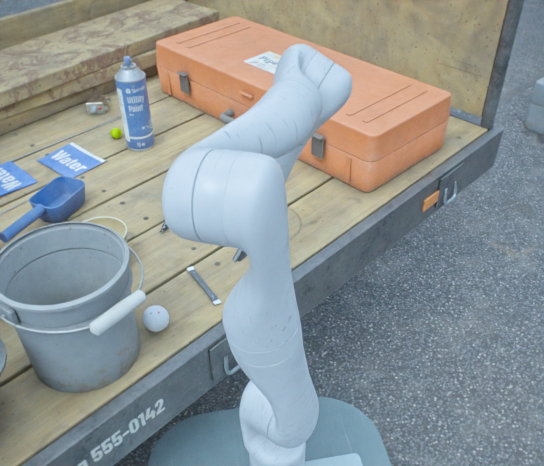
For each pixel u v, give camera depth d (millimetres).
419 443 1567
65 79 1529
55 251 933
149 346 979
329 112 807
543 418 1626
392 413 1636
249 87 1405
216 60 1495
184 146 1454
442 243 2185
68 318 801
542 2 4201
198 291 1076
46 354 849
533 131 2811
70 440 849
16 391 909
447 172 1388
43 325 805
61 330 807
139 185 1339
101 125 1532
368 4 1585
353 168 1290
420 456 1539
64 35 1678
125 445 938
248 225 548
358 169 1280
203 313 1035
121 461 1522
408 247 2166
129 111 1369
